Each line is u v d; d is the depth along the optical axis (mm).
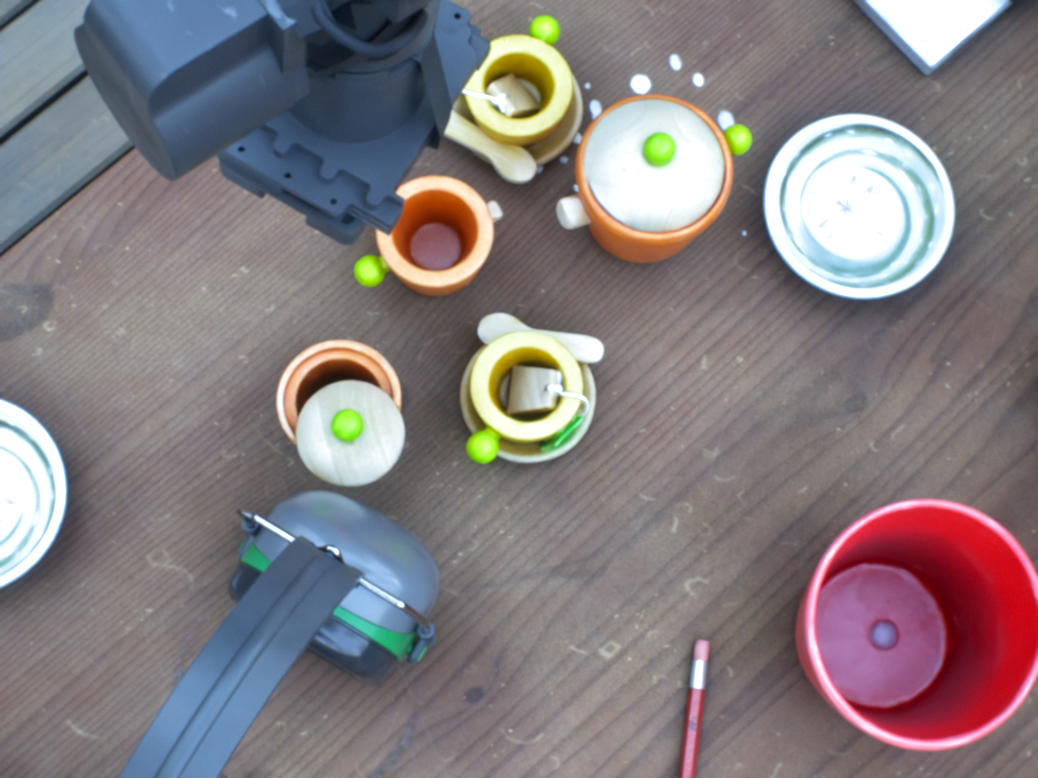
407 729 803
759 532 829
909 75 881
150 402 831
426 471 829
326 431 771
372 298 846
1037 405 847
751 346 848
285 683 806
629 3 883
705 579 823
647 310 850
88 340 836
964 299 857
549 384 802
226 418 831
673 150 767
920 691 807
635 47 878
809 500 833
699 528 828
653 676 813
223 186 855
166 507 821
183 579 814
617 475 832
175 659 806
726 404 841
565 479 831
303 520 716
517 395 812
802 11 886
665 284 853
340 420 758
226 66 519
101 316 839
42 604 809
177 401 832
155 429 828
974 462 840
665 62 877
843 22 886
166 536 818
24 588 810
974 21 874
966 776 808
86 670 803
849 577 817
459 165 862
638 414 839
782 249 833
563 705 808
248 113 534
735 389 843
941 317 855
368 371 796
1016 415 846
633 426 837
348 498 756
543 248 854
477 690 808
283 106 545
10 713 798
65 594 810
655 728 808
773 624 820
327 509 729
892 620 813
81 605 809
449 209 830
